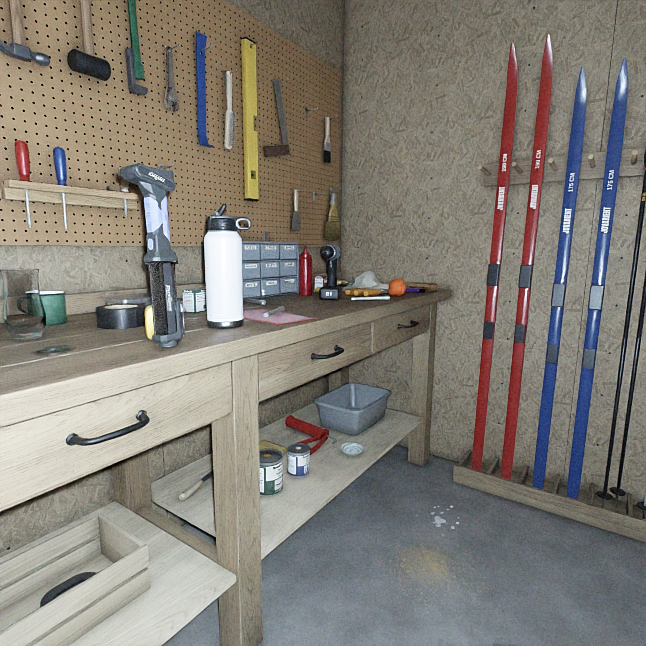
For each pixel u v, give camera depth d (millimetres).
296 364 1215
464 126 1990
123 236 1363
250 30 1706
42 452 684
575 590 1405
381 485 2013
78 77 1206
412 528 1708
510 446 1949
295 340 1115
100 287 1344
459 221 2063
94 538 1245
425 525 1727
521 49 1818
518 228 1920
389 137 2204
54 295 1089
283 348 1159
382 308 1511
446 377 2208
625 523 1665
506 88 1858
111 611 985
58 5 1147
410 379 2326
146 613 993
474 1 1895
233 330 1047
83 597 927
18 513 1219
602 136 1716
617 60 1643
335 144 2269
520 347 1891
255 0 1742
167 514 1649
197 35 1485
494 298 1936
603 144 1704
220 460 1083
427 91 2064
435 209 2121
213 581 1089
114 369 716
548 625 1274
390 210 2257
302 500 1439
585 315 1819
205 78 1555
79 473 737
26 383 637
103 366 729
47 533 1290
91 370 705
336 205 2337
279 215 1963
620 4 1616
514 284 1962
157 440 860
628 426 1728
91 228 1279
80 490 1360
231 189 1711
